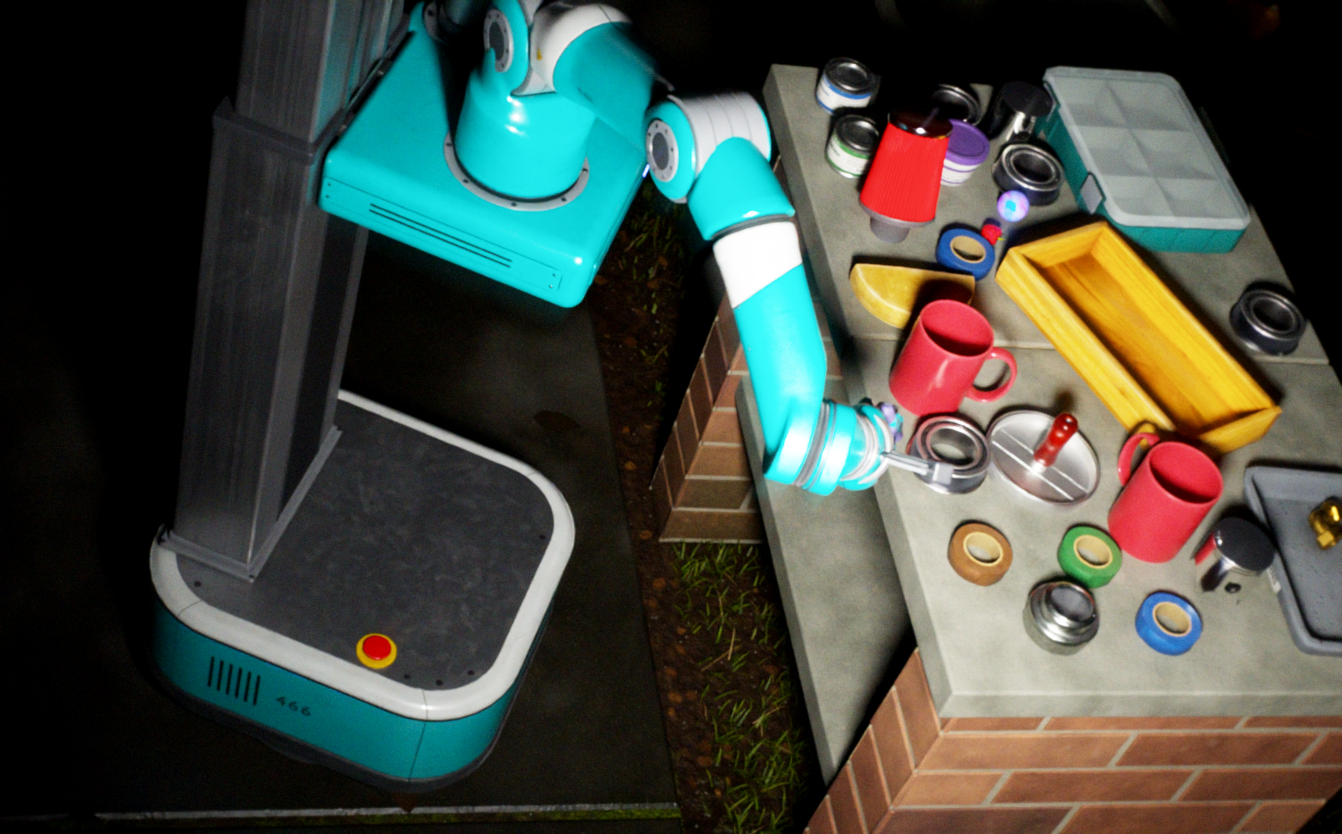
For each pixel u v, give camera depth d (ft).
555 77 5.644
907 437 6.497
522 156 6.060
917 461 5.350
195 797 7.876
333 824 7.969
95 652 8.194
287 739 7.834
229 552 7.600
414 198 6.147
